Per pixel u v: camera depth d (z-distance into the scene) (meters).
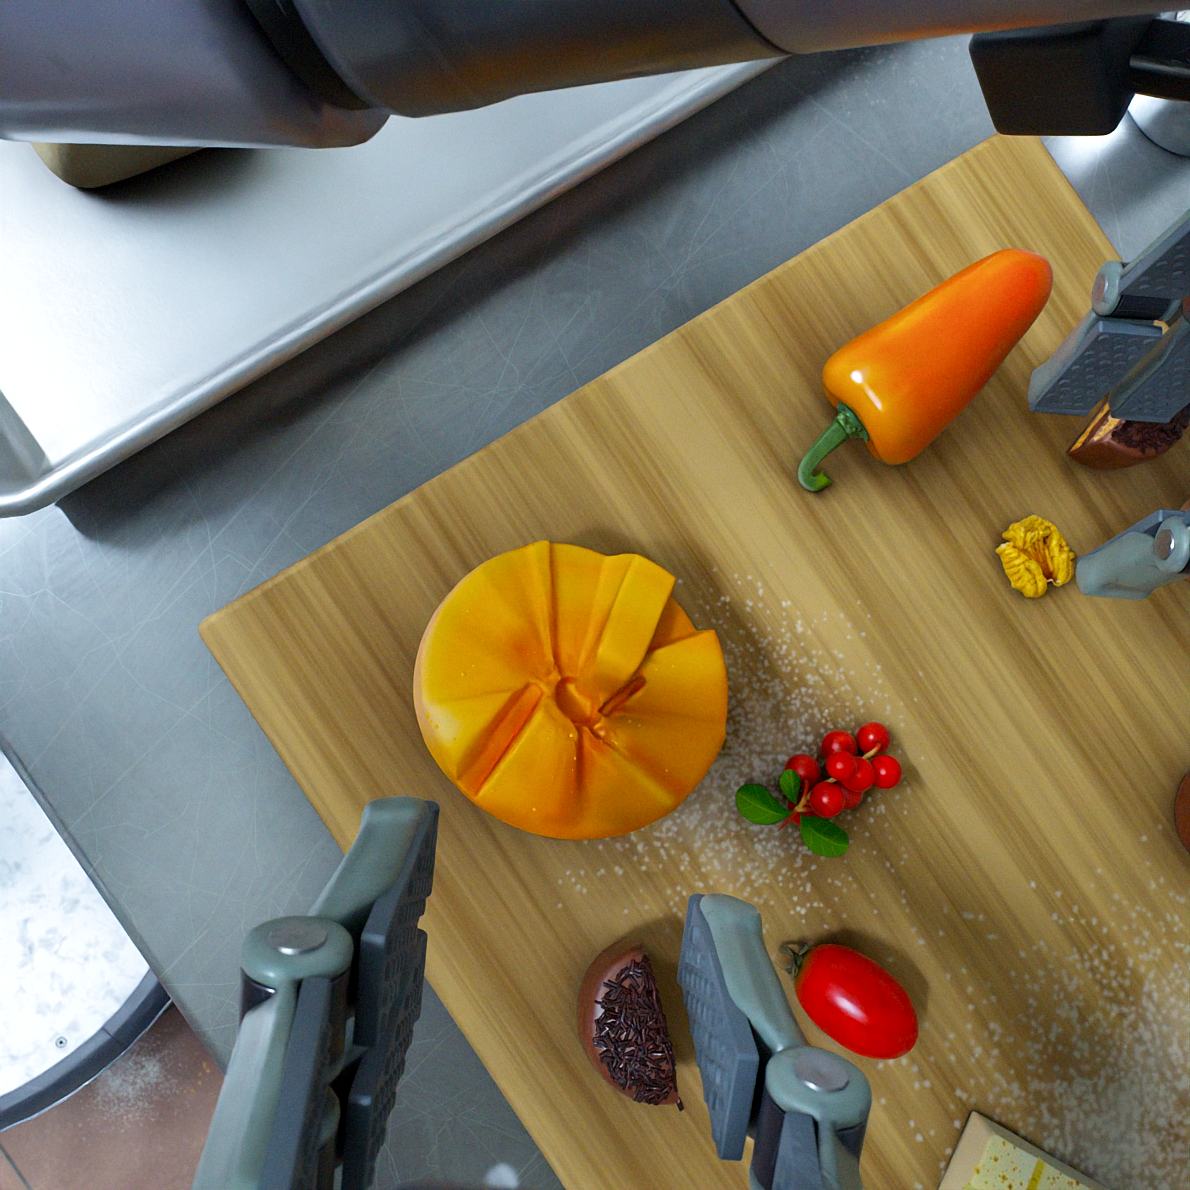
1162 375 0.309
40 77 0.140
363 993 0.148
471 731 0.296
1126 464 0.391
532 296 0.400
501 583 0.308
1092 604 0.399
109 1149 1.083
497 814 0.301
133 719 0.352
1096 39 0.174
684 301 0.411
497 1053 0.336
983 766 0.381
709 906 0.191
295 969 0.136
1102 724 0.392
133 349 0.366
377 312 0.388
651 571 0.313
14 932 0.863
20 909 0.866
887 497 0.389
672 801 0.309
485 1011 0.337
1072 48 0.176
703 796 0.360
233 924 0.349
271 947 0.139
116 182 0.374
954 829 0.376
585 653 0.315
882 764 0.354
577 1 0.128
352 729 0.342
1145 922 0.384
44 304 0.363
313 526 0.372
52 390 0.359
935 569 0.389
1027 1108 0.366
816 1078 0.146
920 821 0.374
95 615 0.354
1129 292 0.282
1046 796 0.384
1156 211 0.460
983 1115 0.363
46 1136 1.074
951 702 0.382
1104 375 0.313
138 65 0.137
